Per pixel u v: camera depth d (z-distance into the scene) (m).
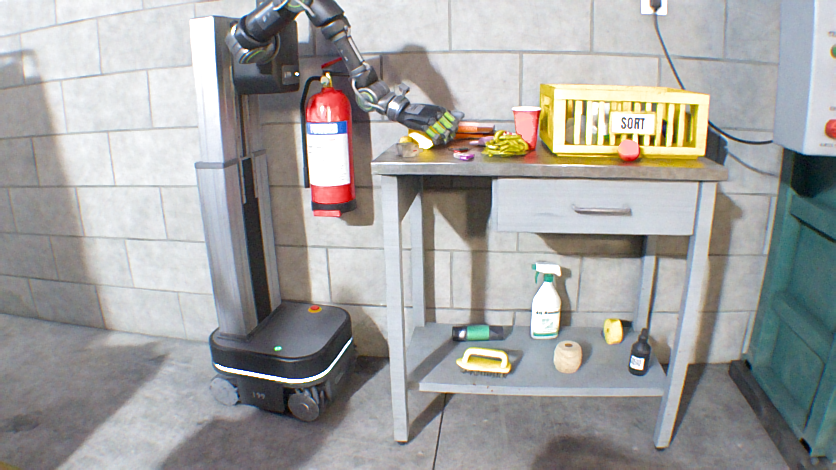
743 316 1.788
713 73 1.570
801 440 1.286
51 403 1.616
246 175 1.618
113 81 1.834
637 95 1.234
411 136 1.442
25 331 2.109
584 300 1.847
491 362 1.560
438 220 1.830
